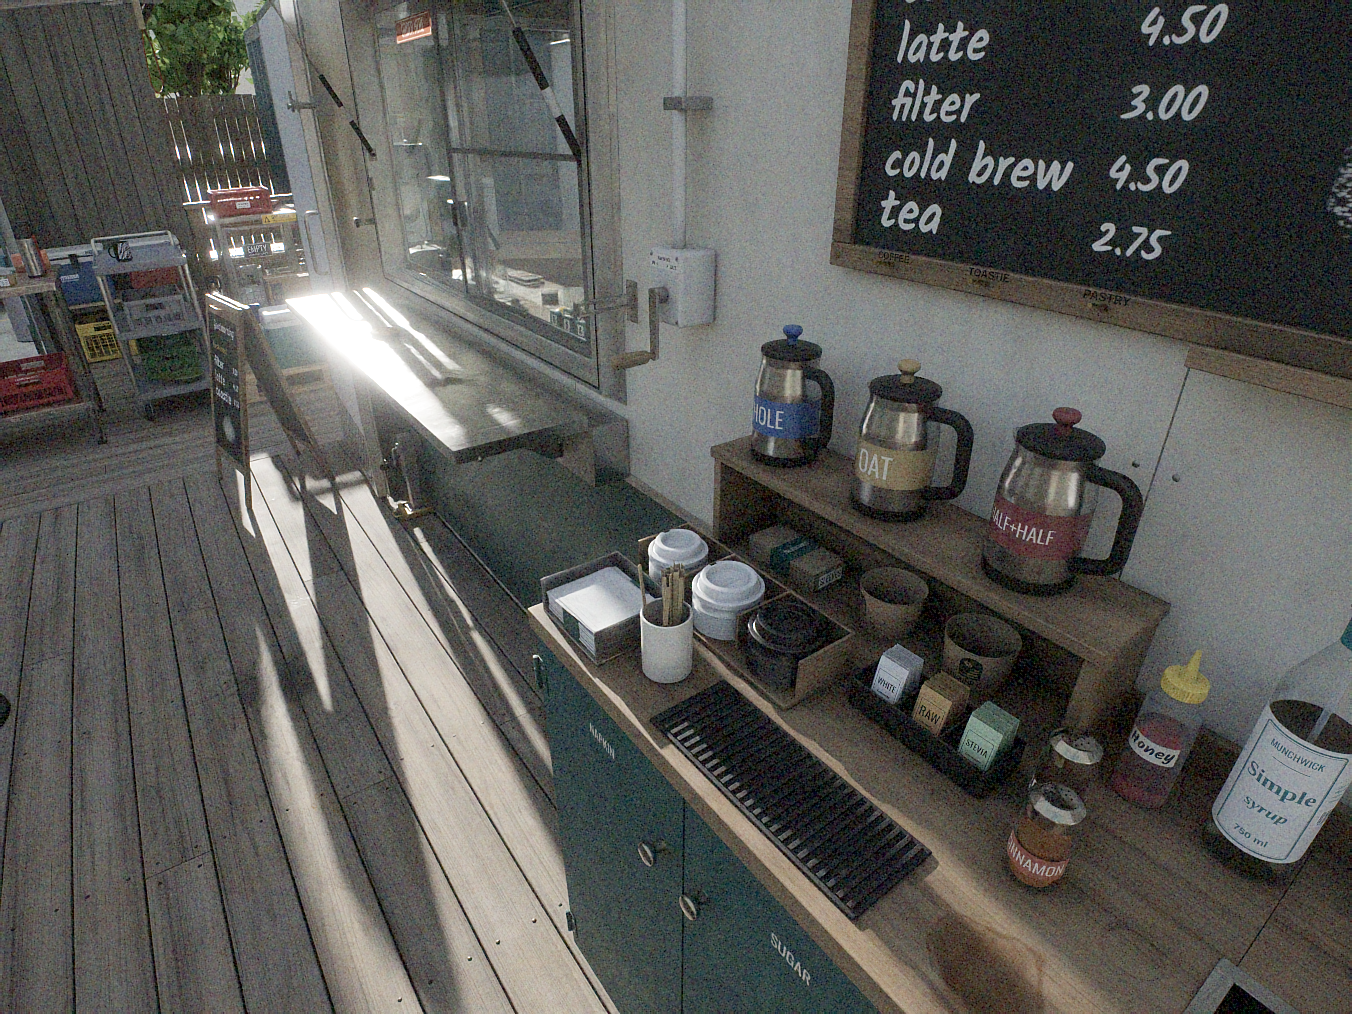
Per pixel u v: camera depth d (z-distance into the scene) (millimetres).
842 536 1092
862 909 622
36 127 4767
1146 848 670
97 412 4271
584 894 1223
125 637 2388
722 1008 865
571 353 1679
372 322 2201
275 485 3381
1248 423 643
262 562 2796
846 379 1030
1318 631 640
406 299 2589
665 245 1205
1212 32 569
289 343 4428
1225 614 704
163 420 4134
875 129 858
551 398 1595
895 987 567
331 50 2562
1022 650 886
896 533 862
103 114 4954
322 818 1769
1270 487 642
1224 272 614
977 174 773
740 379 1221
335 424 4041
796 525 1172
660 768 799
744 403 1230
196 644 2358
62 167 4935
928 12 762
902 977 574
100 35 4772
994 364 837
